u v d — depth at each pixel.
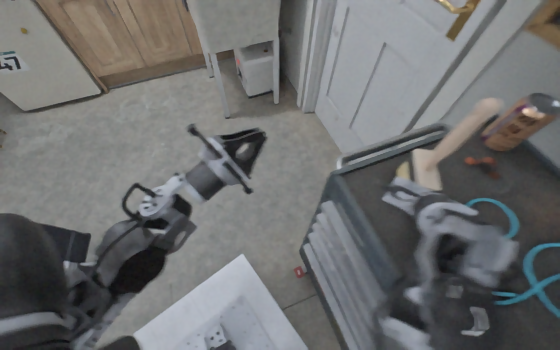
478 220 0.268
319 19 1.260
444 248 0.261
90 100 1.927
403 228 0.459
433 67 0.835
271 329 0.758
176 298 1.222
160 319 0.772
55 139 1.731
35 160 1.641
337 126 1.595
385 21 0.962
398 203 0.401
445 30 0.758
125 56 1.791
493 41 0.575
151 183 1.552
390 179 0.512
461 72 0.666
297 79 1.751
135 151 1.678
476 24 0.604
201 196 0.372
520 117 0.469
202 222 1.422
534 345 0.367
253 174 1.584
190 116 1.840
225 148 0.358
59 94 1.799
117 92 1.972
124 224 0.378
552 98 0.461
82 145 1.704
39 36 1.483
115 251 0.342
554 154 0.543
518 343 0.369
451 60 0.689
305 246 0.905
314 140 1.724
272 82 1.849
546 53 0.503
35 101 1.778
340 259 0.569
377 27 1.010
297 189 1.529
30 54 1.540
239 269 0.846
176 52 1.898
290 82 1.905
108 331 1.153
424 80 0.883
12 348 0.145
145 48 1.792
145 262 0.342
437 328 0.209
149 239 0.341
